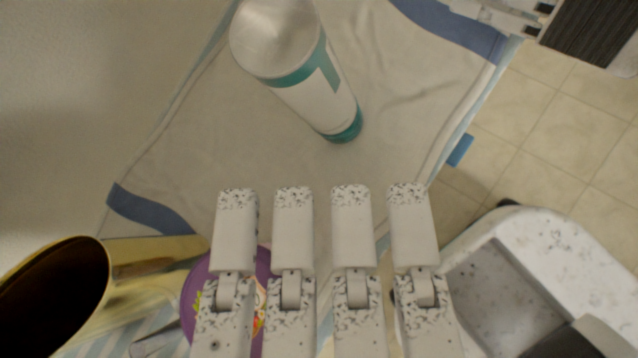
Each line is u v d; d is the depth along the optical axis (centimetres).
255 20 20.5
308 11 19.4
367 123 39.5
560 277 75.6
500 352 91.1
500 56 36.4
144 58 49.0
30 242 49.9
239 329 9.5
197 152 45.0
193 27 53.3
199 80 45.9
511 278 92.2
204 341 9.3
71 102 43.7
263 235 41.4
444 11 38.4
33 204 47.0
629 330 71.5
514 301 91.4
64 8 37.4
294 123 41.8
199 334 9.4
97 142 50.1
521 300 91.0
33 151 43.0
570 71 112.9
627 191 105.5
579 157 109.8
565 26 28.9
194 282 30.6
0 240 45.8
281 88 21.4
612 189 106.6
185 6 50.0
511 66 117.7
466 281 94.9
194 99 45.8
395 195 11.4
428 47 38.5
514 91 116.7
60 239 29.5
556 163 111.3
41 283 35.1
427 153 37.3
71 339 28.0
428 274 10.4
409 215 11.0
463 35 37.6
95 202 56.0
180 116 46.1
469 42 37.4
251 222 11.3
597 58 28.3
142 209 46.3
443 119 37.2
